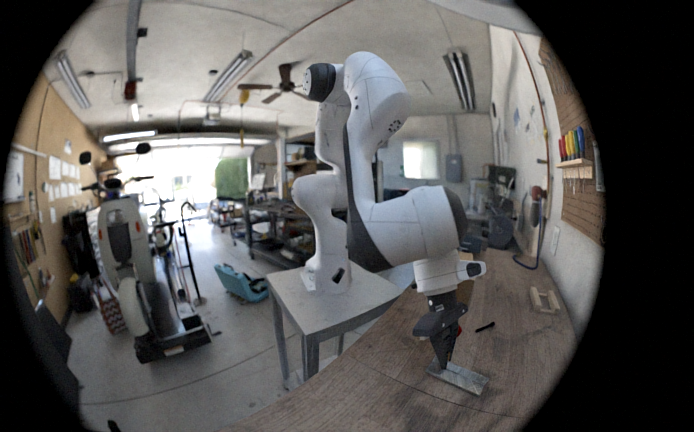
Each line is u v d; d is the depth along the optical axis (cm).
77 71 66.1
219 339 138.1
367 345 34.4
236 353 125.0
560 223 31.1
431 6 72.7
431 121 368.9
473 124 294.6
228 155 662.0
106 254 99.0
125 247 103.7
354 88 29.8
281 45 164.5
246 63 147.2
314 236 192.0
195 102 286.8
